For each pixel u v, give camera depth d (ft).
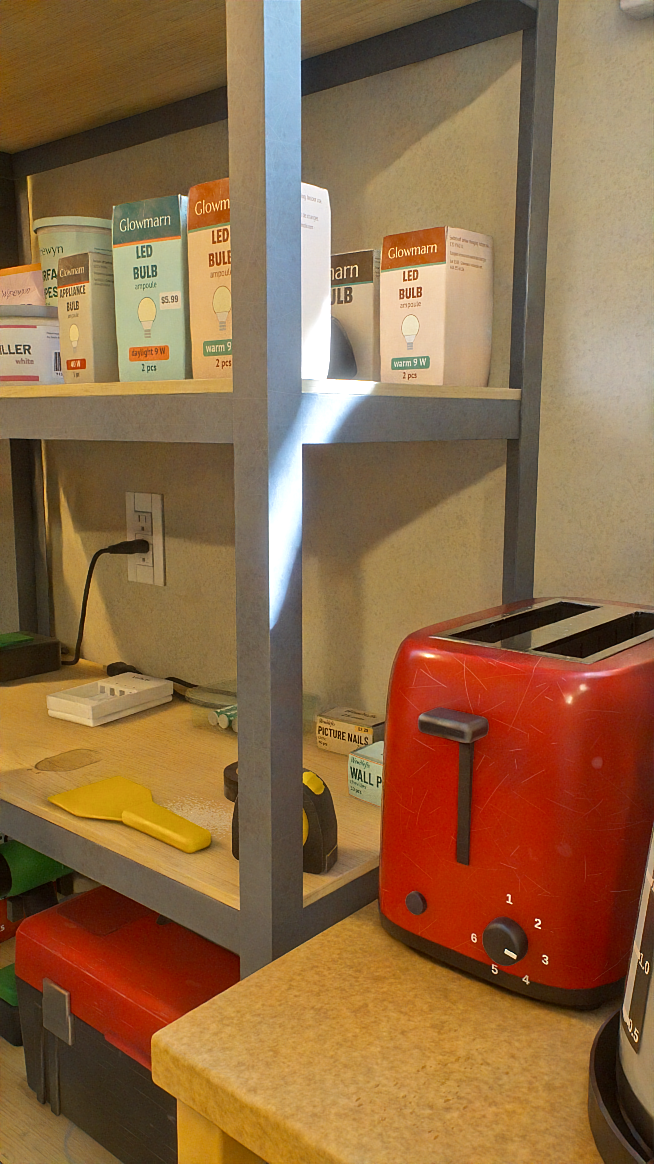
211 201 1.993
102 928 3.128
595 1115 1.401
